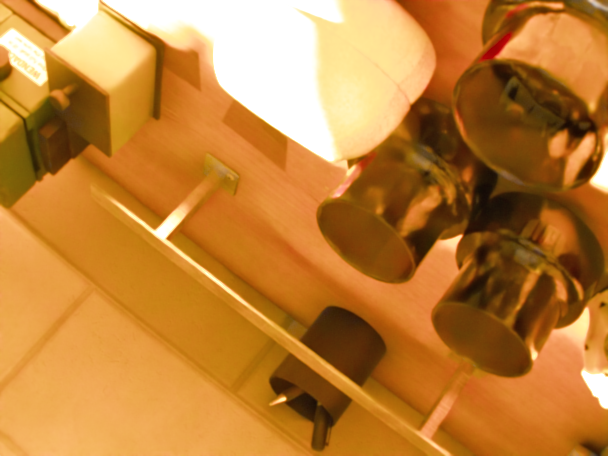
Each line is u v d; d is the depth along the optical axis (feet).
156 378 2.853
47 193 3.083
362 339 2.619
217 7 1.877
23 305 2.876
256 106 1.427
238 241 2.810
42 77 2.306
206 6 1.901
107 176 3.161
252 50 1.315
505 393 2.411
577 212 1.623
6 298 2.874
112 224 3.077
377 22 1.281
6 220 3.004
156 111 2.440
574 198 1.599
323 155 1.507
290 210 2.405
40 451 2.664
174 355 2.902
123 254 3.033
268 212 2.504
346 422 2.907
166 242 2.325
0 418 2.685
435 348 2.480
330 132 1.348
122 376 2.833
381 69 1.313
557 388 2.194
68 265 2.974
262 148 2.239
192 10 1.949
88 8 2.255
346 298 2.611
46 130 2.327
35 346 2.819
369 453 2.871
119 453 2.714
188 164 2.606
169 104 2.384
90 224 3.061
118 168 3.007
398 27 1.298
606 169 1.481
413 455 2.895
